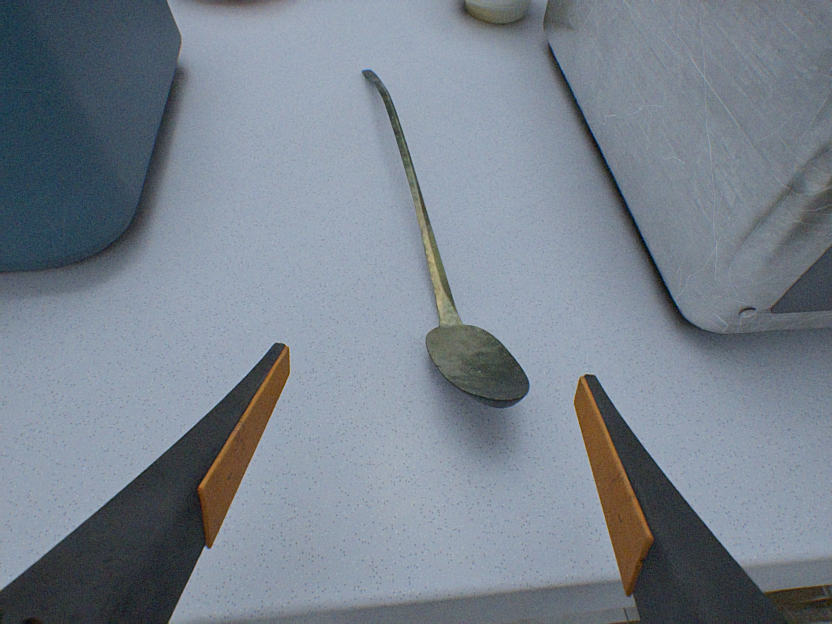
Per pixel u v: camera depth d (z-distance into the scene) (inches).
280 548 7.30
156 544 3.68
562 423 8.58
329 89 13.75
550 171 12.24
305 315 9.58
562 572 7.29
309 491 7.77
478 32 15.82
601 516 7.75
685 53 8.75
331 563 7.22
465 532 7.54
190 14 15.65
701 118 8.44
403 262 10.42
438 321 9.64
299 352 9.13
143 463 7.89
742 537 7.67
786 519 7.85
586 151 12.74
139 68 10.52
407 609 7.37
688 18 8.63
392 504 7.71
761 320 8.82
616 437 5.16
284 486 7.79
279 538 7.37
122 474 7.79
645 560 4.15
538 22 16.35
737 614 3.48
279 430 8.29
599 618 39.27
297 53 14.68
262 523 7.48
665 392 9.00
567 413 8.69
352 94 13.66
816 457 8.44
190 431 4.75
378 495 7.78
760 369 9.36
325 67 14.34
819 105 6.32
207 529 4.39
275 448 8.12
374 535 7.46
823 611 11.95
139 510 3.89
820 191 6.70
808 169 6.65
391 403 8.65
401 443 8.26
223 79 13.79
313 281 10.04
